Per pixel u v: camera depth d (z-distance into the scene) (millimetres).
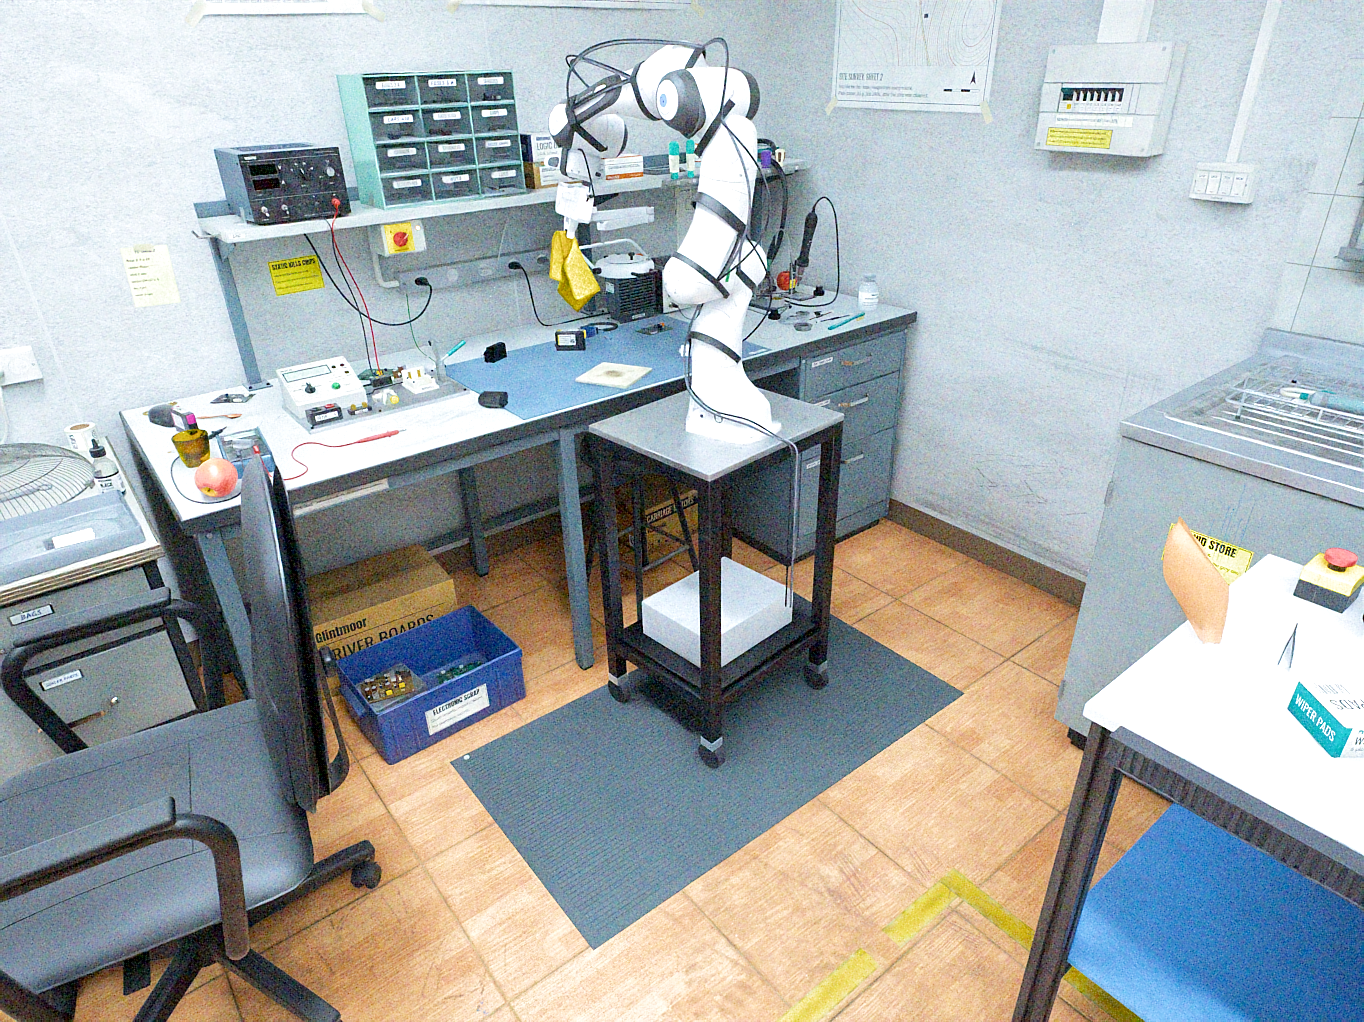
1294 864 956
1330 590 1305
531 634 2599
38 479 1888
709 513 1735
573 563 2258
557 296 2792
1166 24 1985
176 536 2238
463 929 1719
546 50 2476
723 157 1612
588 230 2705
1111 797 1201
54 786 1483
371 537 2694
